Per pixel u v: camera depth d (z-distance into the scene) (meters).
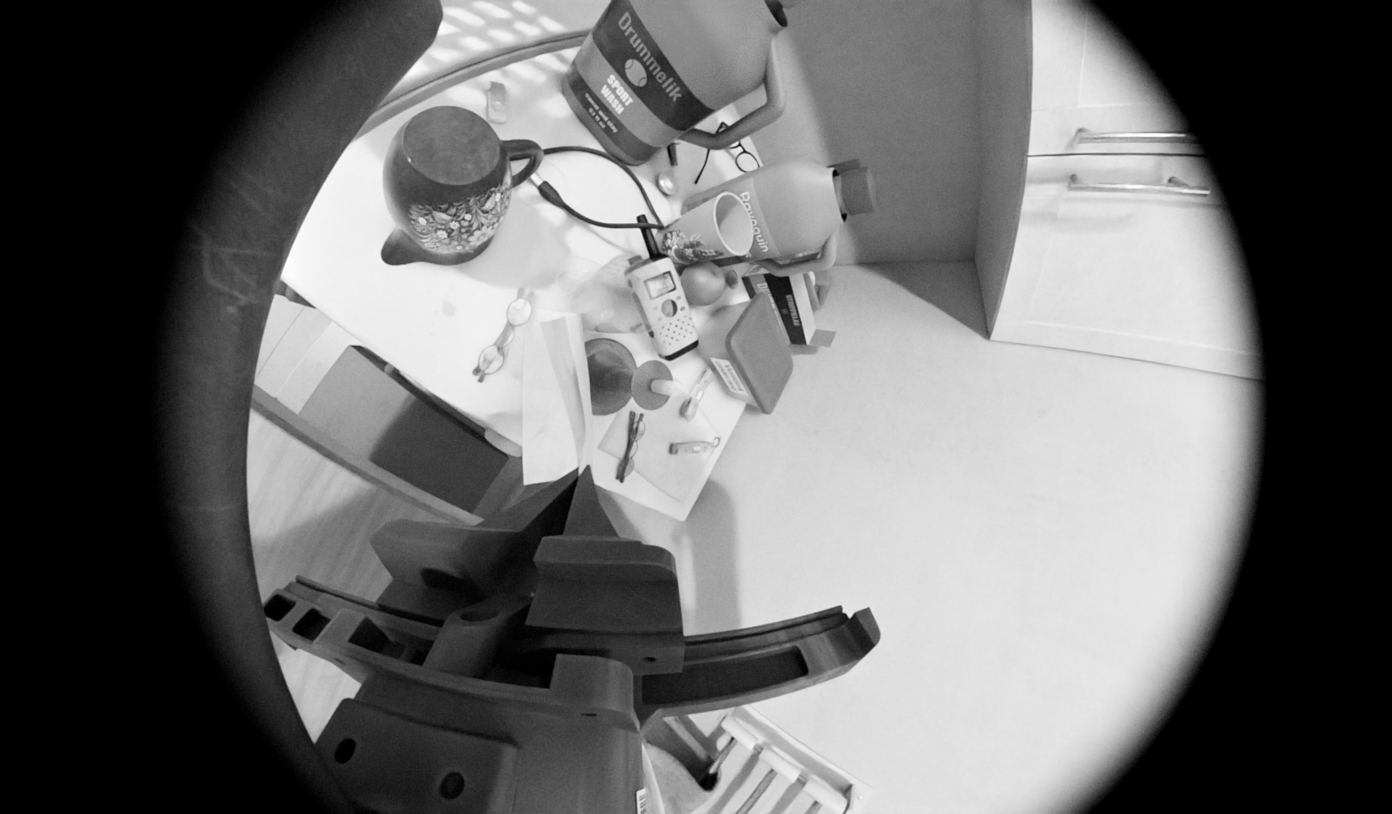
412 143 0.075
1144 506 0.128
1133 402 0.180
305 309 0.389
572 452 0.314
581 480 0.101
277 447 0.080
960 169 0.360
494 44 0.125
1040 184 0.164
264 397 0.079
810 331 0.574
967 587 0.244
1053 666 0.126
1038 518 0.227
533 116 0.189
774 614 0.363
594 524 0.073
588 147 0.241
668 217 0.358
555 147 0.214
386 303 0.148
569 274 0.276
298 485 0.091
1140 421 0.165
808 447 0.506
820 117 0.428
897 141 0.391
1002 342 0.376
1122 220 0.115
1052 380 0.288
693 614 0.423
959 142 0.318
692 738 0.262
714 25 0.112
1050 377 0.293
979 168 0.332
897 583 0.300
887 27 0.211
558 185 0.237
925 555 0.300
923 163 0.399
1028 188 0.178
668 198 0.350
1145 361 0.177
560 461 0.306
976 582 0.240
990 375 0.367
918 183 0.442
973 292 0.463
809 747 0.215
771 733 0.246
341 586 0.109
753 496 0.508
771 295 0.503
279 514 0.078
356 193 0.103
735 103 0.474
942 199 0.437
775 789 0.189
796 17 0.257
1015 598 0.198
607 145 0.252
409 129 0.071
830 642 0.050
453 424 0.683
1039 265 0.236
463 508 0.722
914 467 0.377
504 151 0.120
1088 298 0.210
